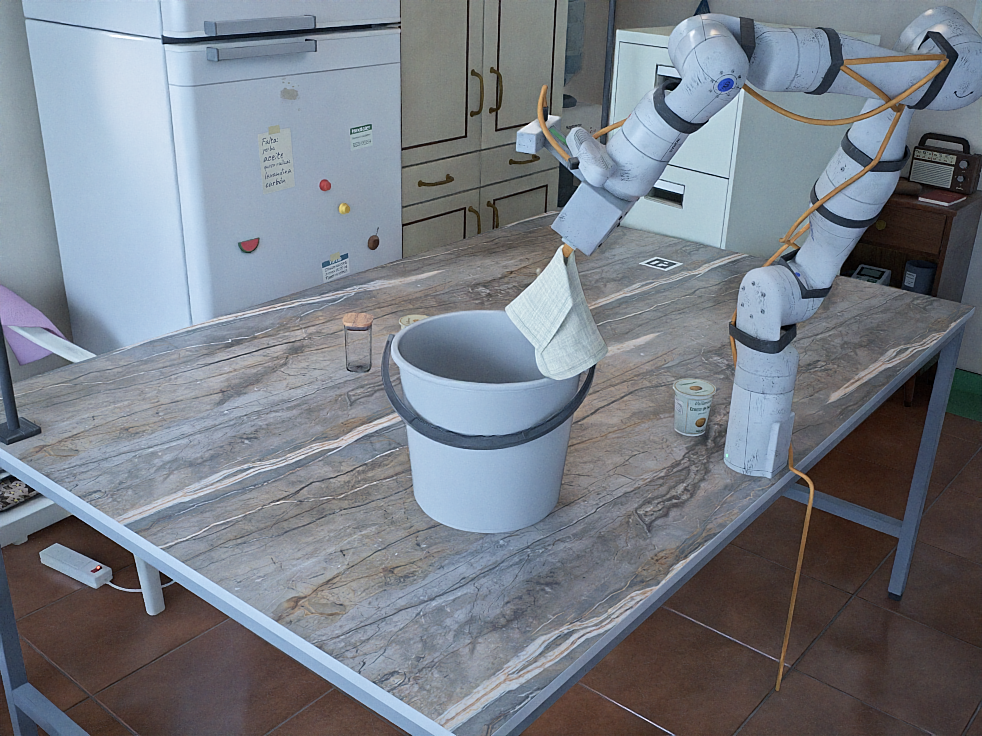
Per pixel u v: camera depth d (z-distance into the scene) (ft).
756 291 4.915
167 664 7.779
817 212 4.540
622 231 9.376
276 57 7.510
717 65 3.552
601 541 4.670
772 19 13.073
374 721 7.286
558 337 4.286
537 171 11.877
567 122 12.466
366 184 8.575
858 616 8.549
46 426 5.559
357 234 8.657
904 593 8.861
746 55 3.610
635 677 7.784
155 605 8.298
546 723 7.313
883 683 7.795
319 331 6.930
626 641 8.171
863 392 6.251
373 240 8.764
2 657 6.389
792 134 9.109
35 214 8.792
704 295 7.813
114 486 5.000
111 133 7.758
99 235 8.332
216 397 5.947
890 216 11.640
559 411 4.446
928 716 7.479
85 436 5.465
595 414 5.873
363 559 4.489
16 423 5.428
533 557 4.538
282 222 7.989
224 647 7.976
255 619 4.175
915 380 13.075
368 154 8.497
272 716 7.303
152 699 7.429
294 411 5.806
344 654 3.909
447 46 10.145
